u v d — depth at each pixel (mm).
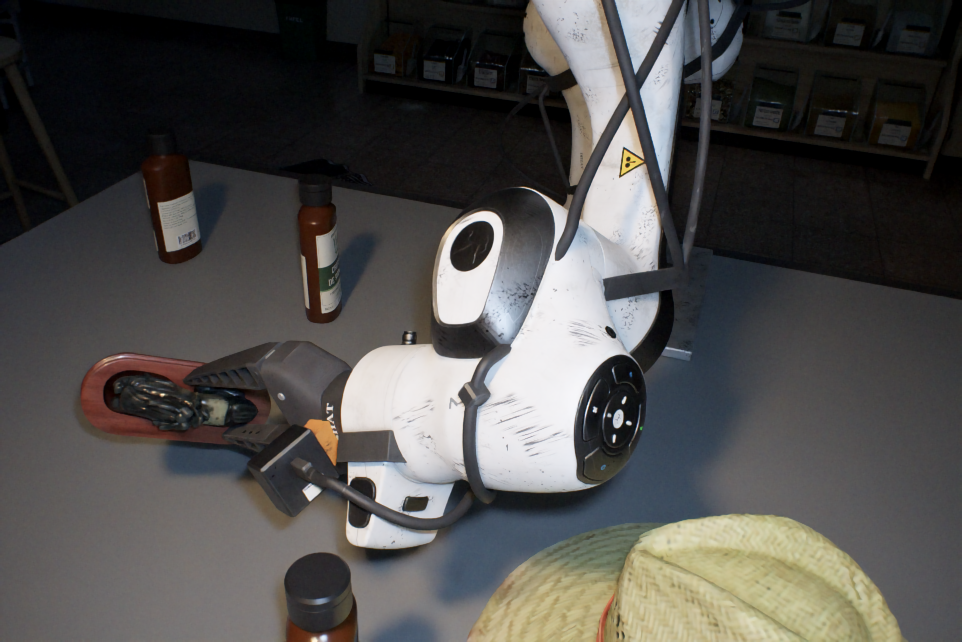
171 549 726
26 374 927
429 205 1358
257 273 1142
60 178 2402
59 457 817
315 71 4677
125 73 4480
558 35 556
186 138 3708
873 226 3250
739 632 490
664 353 1013
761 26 4149
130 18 5306
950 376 1008
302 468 507
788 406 942
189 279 1120
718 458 861
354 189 1405
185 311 1052
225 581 699
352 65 4813
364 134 3857
